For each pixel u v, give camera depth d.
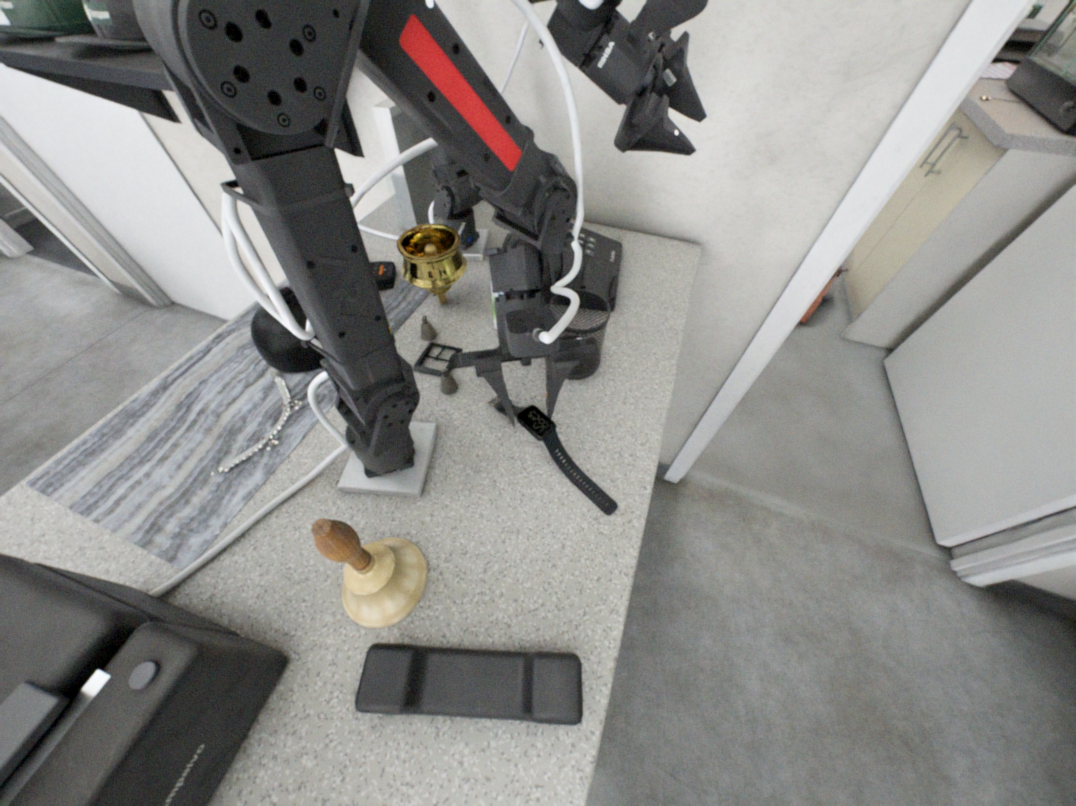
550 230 0.374
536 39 0.631
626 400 0.525
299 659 0.345
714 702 1.060
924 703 1.060
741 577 1.256
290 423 0.499
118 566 0.392
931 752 0.999
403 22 0.206
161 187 1.379
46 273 2.261
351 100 0.825
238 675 0.283
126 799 0.221
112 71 0.649
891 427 1.617
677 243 0.766
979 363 1.345
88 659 0.236
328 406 0.515
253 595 0.376
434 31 0.219
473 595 0.377
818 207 0.658
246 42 0.159
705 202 0.717
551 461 0.467
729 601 1.213
